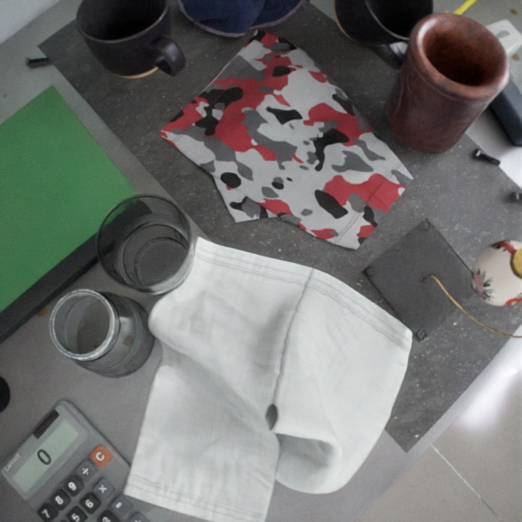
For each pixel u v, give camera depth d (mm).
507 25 484
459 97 366
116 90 500
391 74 504
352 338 427
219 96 493
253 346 411
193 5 499
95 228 443
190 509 386
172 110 492
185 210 462
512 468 1172
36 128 473
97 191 453
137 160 478
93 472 385
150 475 391
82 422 401
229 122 475
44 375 422
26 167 461
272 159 469
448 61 423
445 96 373
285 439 401
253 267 445
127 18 488
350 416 410
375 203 457
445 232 456
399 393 416
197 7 500
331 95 472
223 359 389
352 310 434
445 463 1182
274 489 396
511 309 435
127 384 421
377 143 464
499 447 1189
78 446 391
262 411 367
